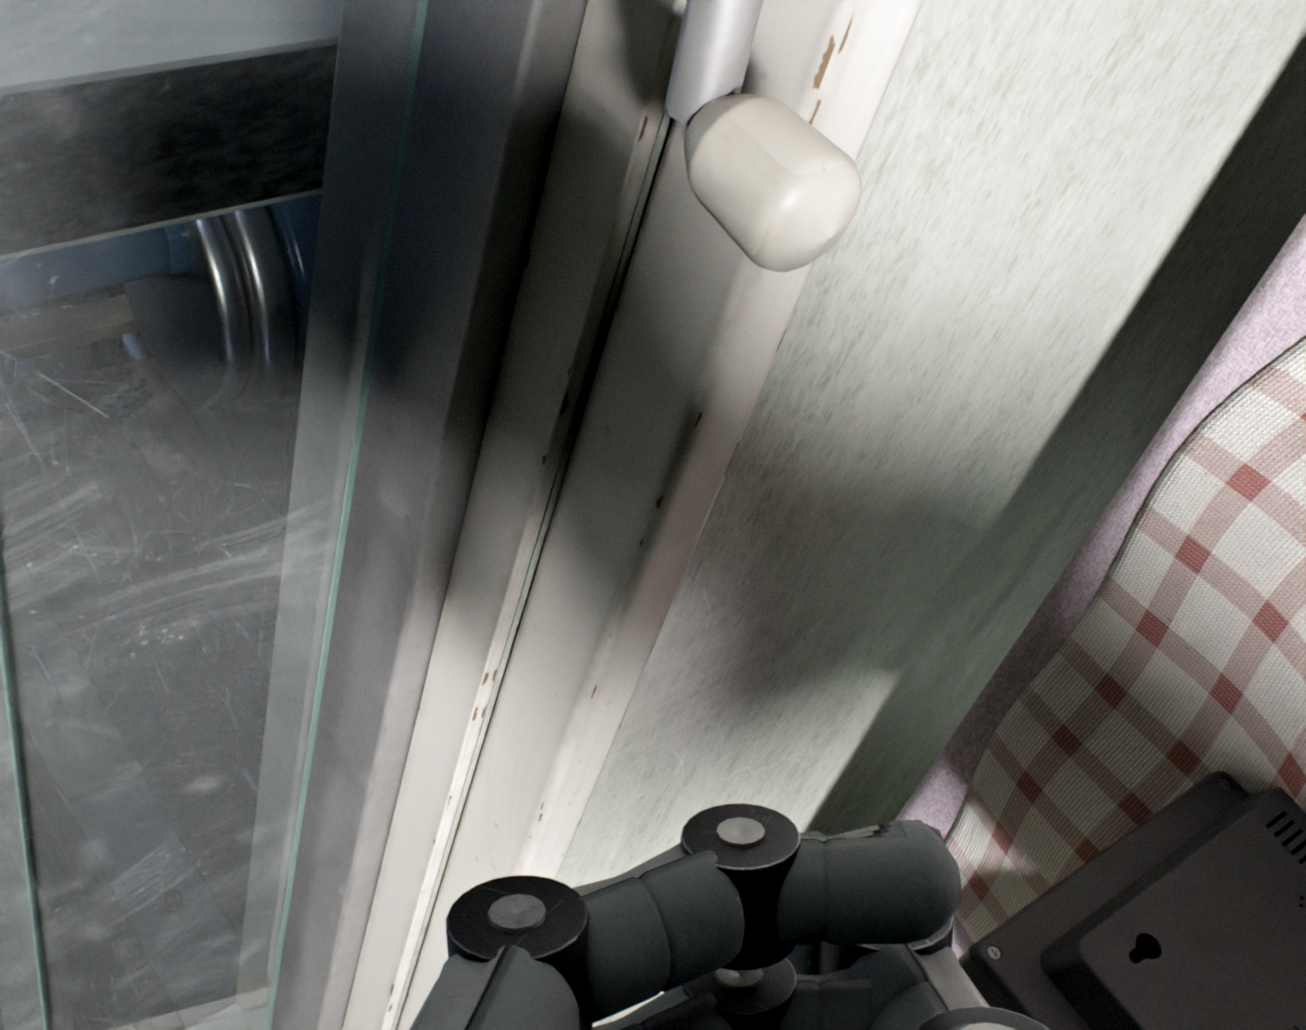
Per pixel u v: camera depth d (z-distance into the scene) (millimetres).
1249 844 479
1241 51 442
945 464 541
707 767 631
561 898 155
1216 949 449
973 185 401
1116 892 469
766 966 166
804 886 163
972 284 446
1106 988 431
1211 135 473
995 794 613
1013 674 584
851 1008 171
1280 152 519
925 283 426
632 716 534
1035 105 390
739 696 589
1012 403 538
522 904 154
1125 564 522
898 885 163
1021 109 387
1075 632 551
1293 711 487
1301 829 489
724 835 166
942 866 165
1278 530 470
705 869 161
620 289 336
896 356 450
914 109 356
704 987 172
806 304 393
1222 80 448
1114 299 524
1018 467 593
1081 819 578
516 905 154
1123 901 456
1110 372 578
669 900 157
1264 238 573
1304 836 487
